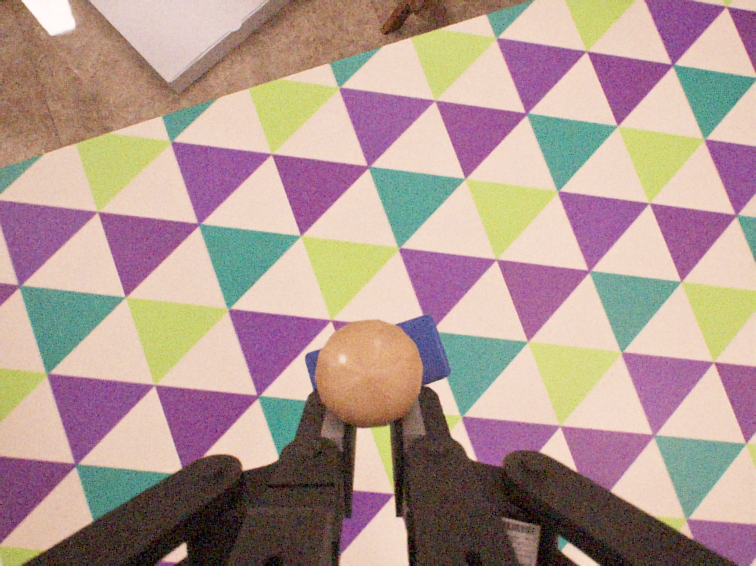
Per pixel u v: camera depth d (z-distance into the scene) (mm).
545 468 77
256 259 238
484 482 82
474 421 238
